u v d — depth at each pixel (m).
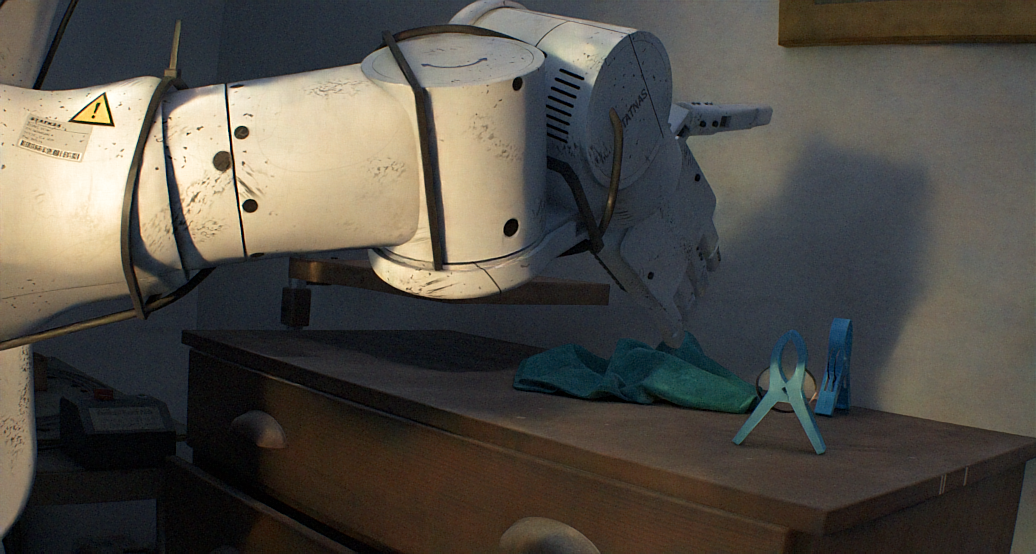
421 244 0.438
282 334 1.343
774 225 1.174
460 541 0.879
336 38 1.852
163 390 2.200
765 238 1.183
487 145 0.418
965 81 0.993
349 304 1.794
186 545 1.217
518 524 0.811
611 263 0.590
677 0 1.281
